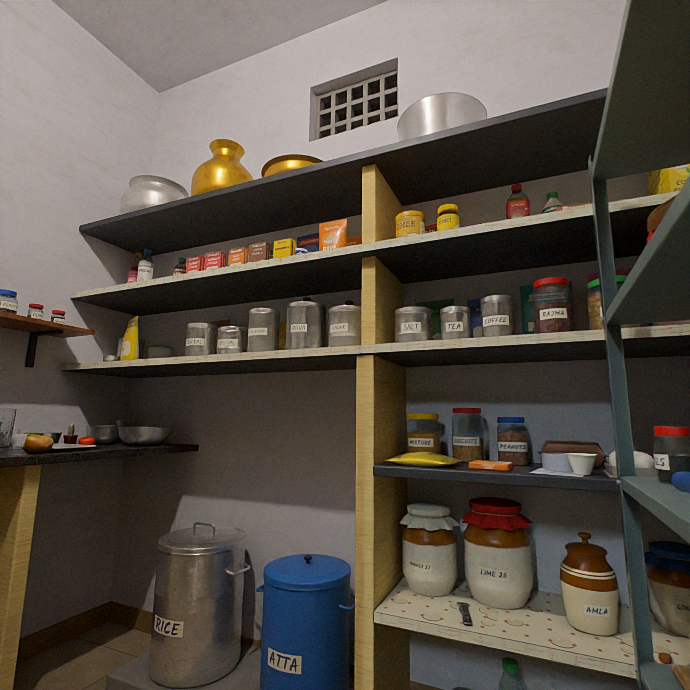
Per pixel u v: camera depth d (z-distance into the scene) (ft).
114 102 7.548
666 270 2.105
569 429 4.651
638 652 2.943
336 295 6.109
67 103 6.761
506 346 3.884
